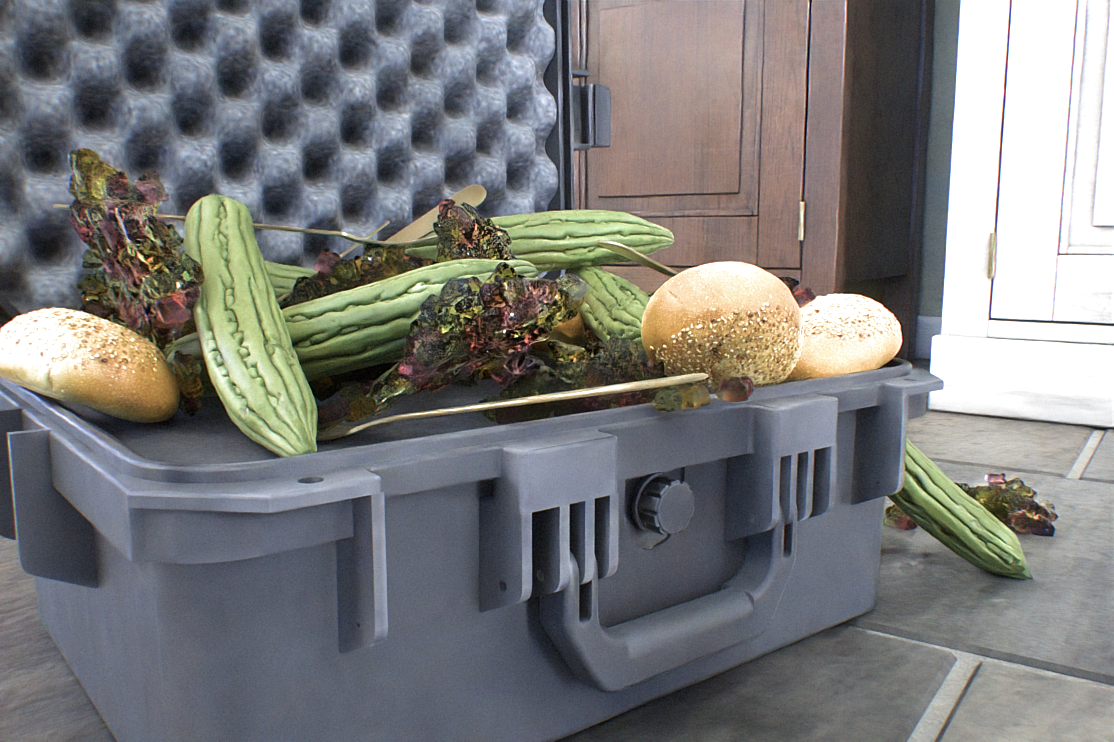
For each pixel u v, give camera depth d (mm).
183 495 271
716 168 1279
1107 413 1011
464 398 487
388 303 425
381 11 651
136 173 566
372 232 611
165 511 274
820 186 1200
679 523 393
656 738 392
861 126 1266
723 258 1286
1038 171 1028
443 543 337
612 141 1363
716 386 434
